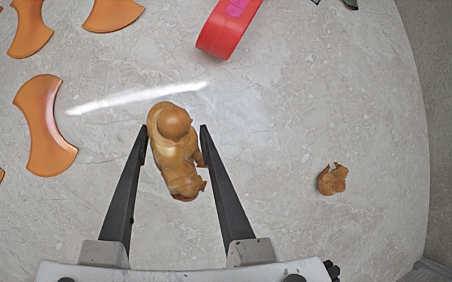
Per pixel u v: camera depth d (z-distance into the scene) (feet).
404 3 1.238
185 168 0.491
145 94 1.122
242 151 1.187
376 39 1.293
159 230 1.143
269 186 1.209
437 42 1.080
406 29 1.327
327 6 1.240
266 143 1.202
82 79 1.077
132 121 1.117
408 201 1.359
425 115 1.370
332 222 1.266
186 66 1.143
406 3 1.219
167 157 0.451
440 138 1.255
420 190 1.378
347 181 1.272
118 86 1.103
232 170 1.182
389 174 1.320
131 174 0.368
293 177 1.225
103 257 0.225
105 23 1.052
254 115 1.191
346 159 1.267
